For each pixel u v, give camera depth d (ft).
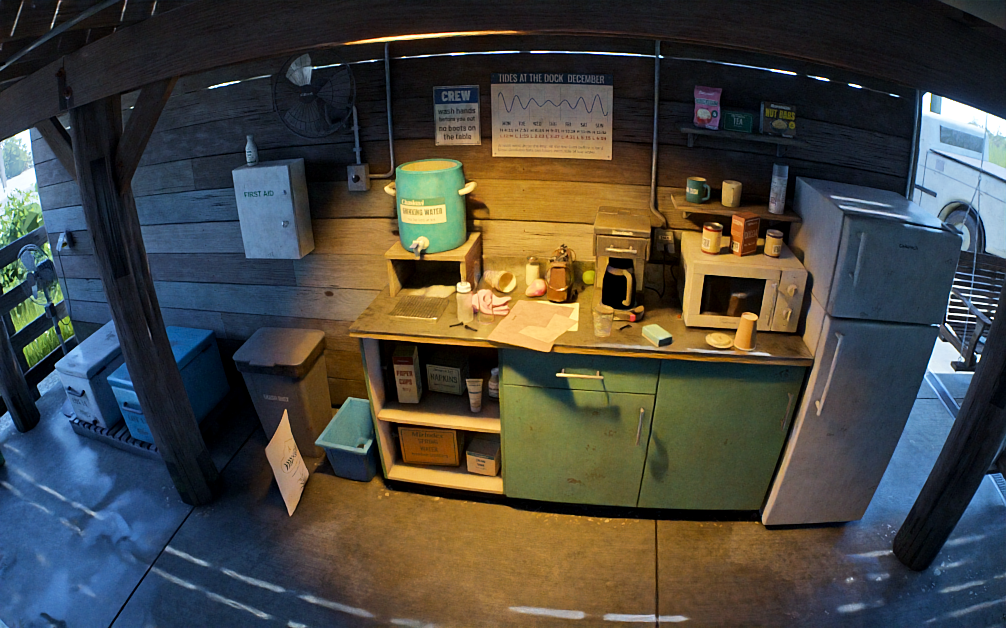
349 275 8.748
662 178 7.205
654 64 6.516
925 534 5.587
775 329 6.386
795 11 3.274
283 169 7.553
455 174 6.937
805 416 6.129
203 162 8.252
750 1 3.329
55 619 4.922
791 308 6.221
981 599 4.818
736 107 6.821
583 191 7.497
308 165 7.992
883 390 5.759
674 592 6.348
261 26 4.015
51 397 10.060
